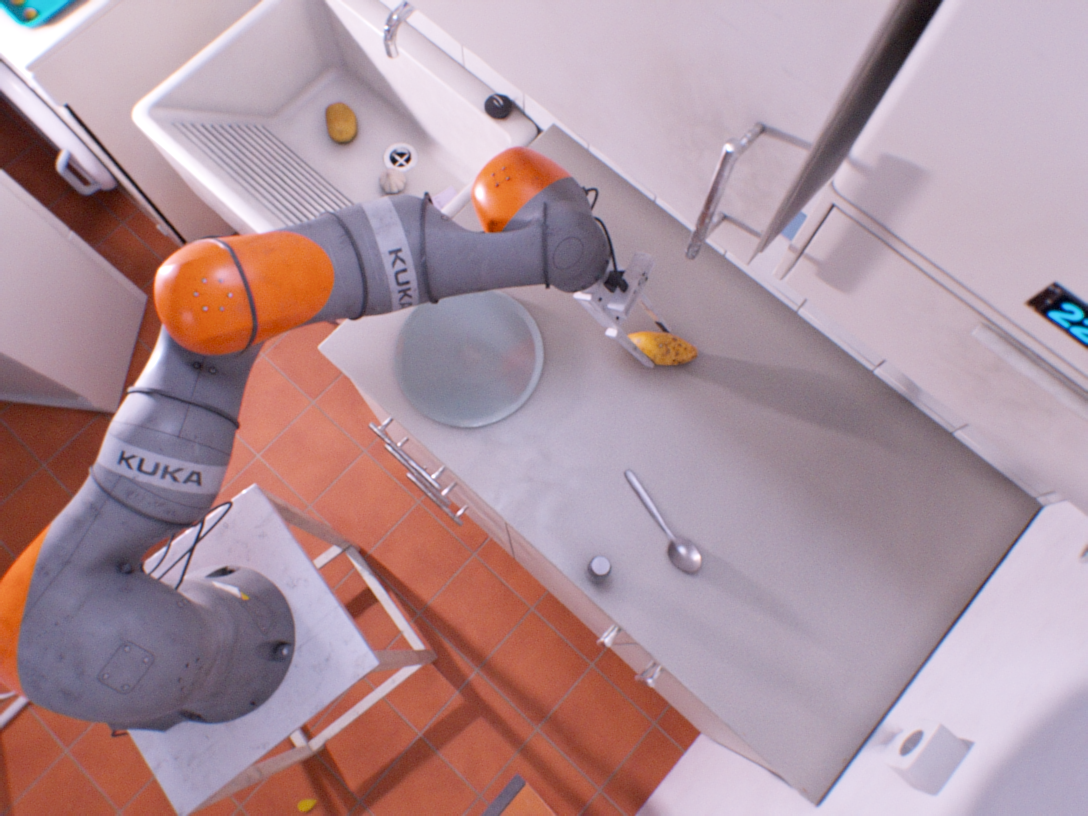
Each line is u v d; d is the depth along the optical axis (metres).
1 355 1.792
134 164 1.915
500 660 2.055
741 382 1.310
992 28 0.420
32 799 1.972
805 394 1.304
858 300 0.683
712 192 0.629
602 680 2.040
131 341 2.258
